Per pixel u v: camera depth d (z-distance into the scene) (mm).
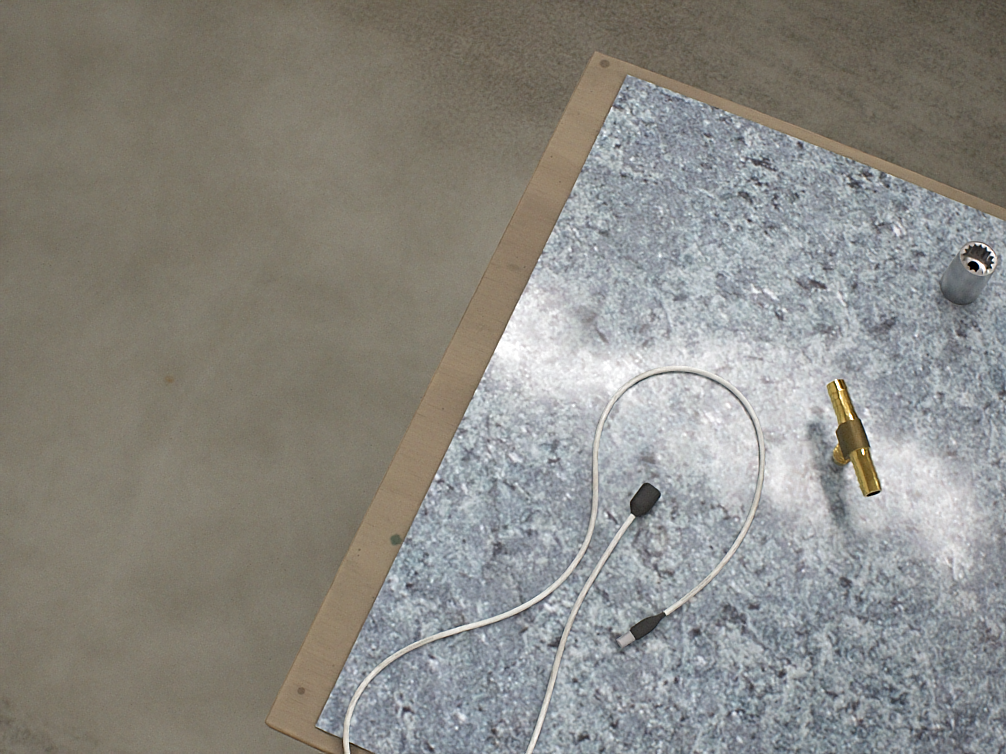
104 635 1695
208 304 1851
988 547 965
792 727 922
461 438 997
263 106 1958
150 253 1878
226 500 1755
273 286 1859
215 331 1837
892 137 1934
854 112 1949
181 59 1989
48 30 2012
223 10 2019
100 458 1776
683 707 928
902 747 916
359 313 1844
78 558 1729
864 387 1008
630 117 1089
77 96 1970
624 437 996
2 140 1946
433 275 1862
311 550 1732
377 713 929
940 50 1987
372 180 1914
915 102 1955
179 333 1836
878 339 1021
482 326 1029
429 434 1000
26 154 1937
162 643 1691
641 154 1077
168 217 1897
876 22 2004
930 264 1043
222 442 1782
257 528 1742
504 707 930
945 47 1989
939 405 1003
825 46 1988
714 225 1055
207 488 1761
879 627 946
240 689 1671
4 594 1713
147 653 1687
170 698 1667
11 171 1927
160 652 1687
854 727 922
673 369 1011
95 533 1741
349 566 966
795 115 1947
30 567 1725
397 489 986
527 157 1925
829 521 973
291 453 1777
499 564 965
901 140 1932
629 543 969
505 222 1889
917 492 980
